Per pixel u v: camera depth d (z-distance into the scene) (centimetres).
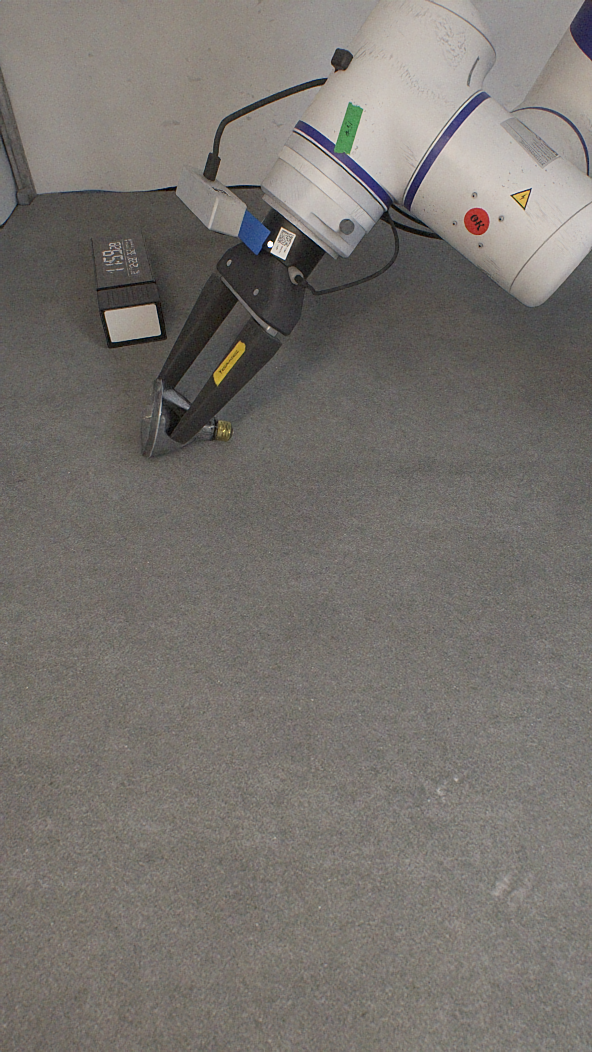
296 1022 36.4
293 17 98.6
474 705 48.8
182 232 103.5
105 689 50.3
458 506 62.5
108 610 55.3
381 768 45.8
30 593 56.6
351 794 44.7
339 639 52.9
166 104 107.4
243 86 105.6
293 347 81.2
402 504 62.8
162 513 62.7
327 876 41.3
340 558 58.5
